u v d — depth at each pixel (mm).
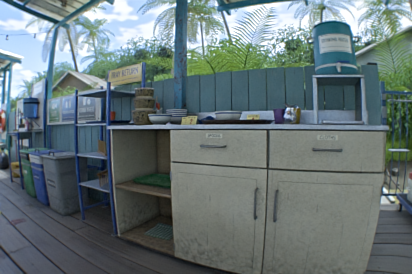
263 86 1619
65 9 2777
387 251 1196
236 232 1141
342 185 912
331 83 1277
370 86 1291
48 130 2996
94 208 2269
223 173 1163
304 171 992
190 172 1247
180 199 1280
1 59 4229
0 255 1114
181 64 1862
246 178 1111
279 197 1040
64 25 3080
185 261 1378
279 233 1043
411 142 5051
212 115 1733
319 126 952
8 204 1958
